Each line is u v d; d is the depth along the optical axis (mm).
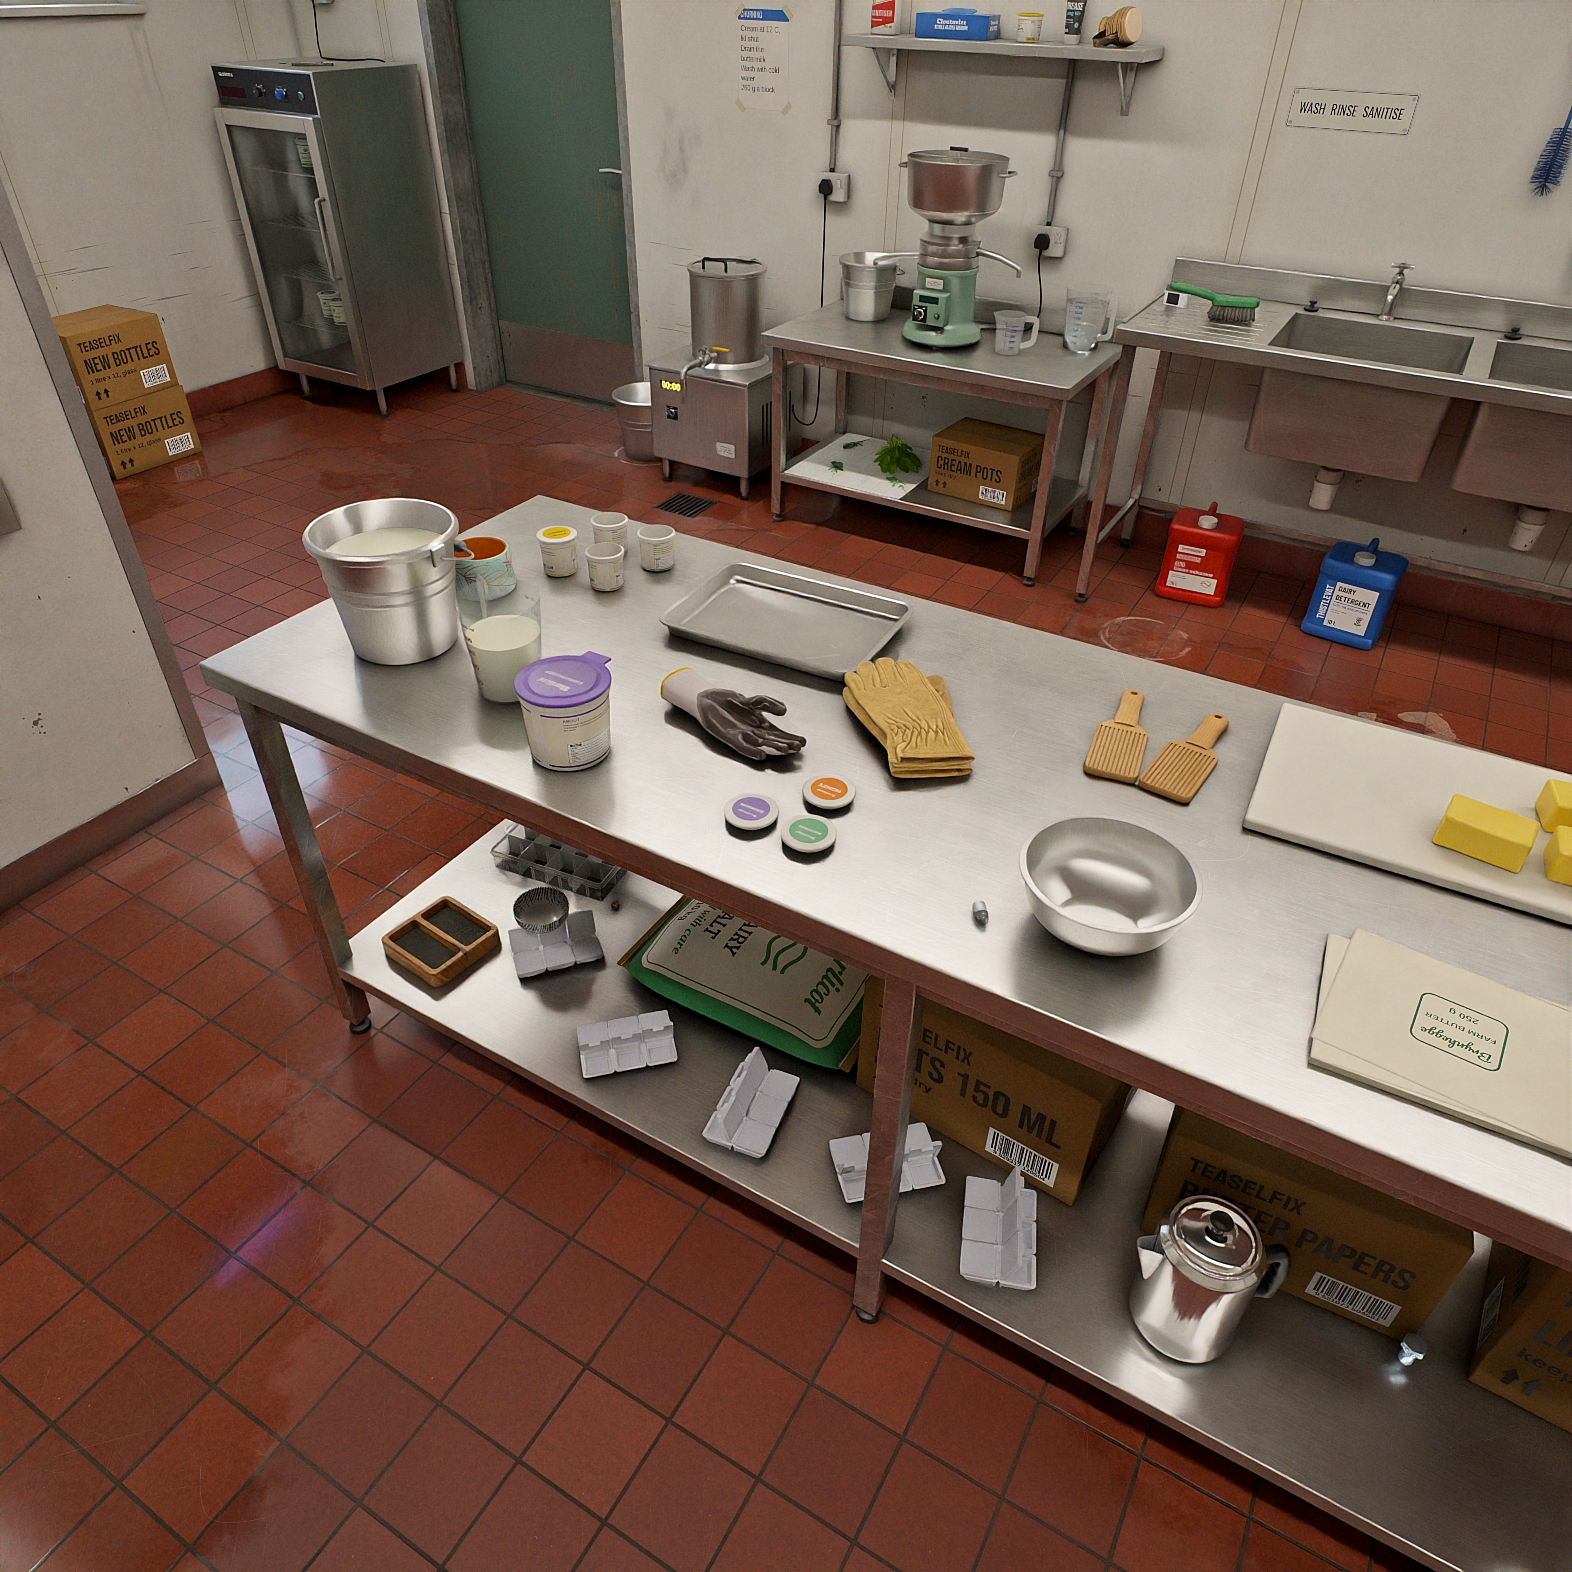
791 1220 1718
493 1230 1887
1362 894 1325
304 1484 1570
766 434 4368
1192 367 3776
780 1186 1739
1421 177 3201
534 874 2294
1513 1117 1059
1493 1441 1456
